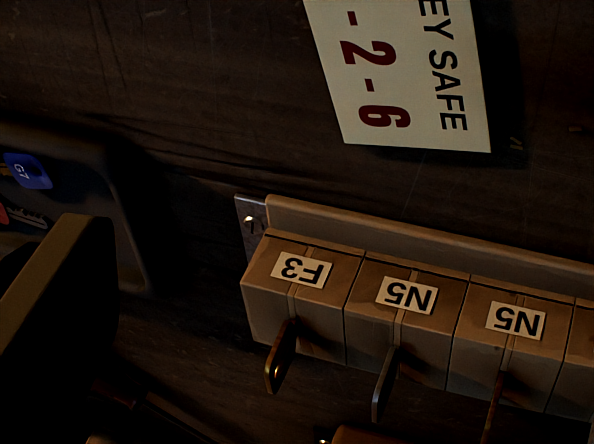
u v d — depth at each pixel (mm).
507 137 240
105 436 553
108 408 557
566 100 221
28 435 89
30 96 312
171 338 427
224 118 281
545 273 270
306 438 464
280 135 277
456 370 284
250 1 237
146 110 293
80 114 309
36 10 273
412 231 281
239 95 269
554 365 260
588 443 262
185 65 268
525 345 262
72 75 293
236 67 260
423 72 231
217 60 261
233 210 319
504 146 243
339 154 273
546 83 219
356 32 229
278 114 269
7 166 346
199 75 269
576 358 256
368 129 256
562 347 260
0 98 321
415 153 260
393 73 235
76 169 332
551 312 270
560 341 262
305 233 303
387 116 249
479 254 276
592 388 262
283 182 295
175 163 310
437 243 280
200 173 309
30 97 313
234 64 259
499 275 280
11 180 360
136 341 447
